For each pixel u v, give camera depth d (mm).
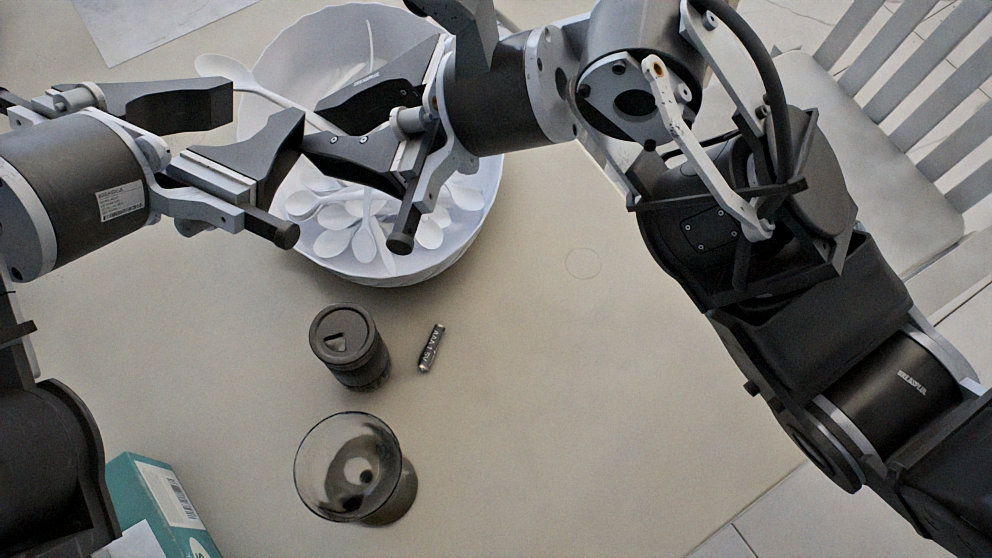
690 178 319
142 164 292
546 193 697
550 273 661
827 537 1275
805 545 1269
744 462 593
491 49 317
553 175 705
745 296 330
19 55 753
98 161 276
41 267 264
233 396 608
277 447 591
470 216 676
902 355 340
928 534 314
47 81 740
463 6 283
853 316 315
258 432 596
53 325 631
